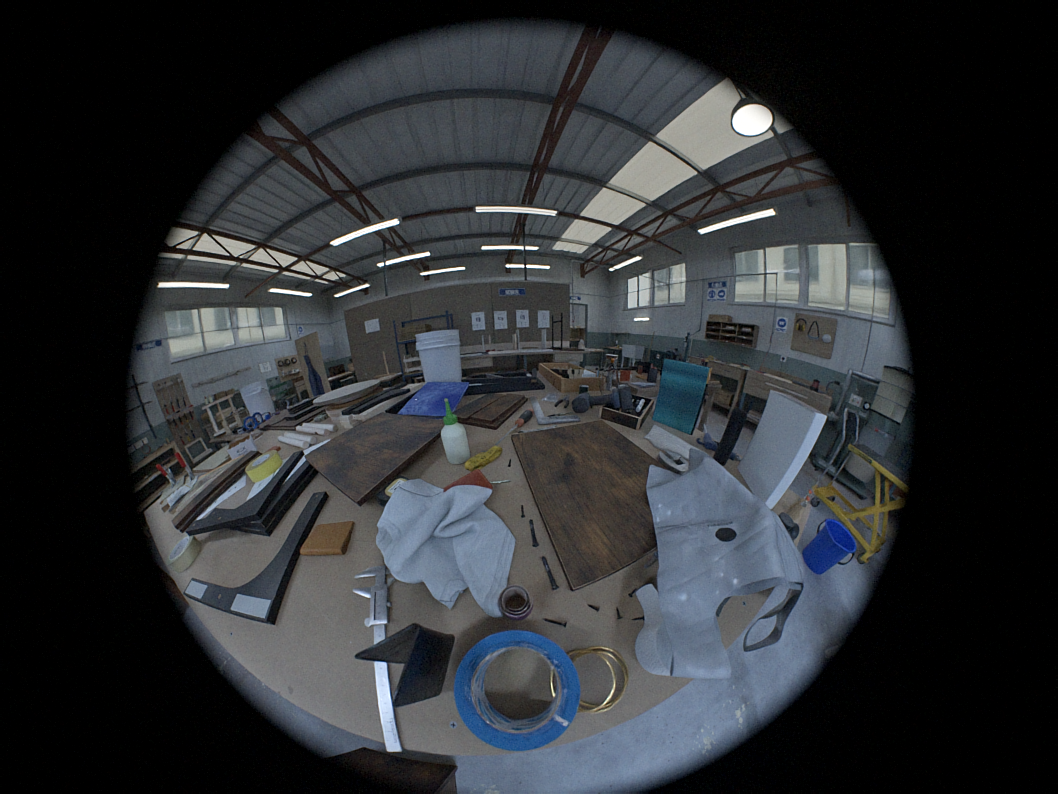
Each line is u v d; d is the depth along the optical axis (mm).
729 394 1953
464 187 1596
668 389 520
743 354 1815
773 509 166
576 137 751
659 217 1755
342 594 130
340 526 229
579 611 149
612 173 1206
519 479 383
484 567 205
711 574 102
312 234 1279
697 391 435
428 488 344
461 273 4358
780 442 172
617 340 5413
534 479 361
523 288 2686
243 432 592
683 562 134
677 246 2365
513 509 310
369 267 3277
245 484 229
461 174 1323
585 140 770
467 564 202
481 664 83
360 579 160
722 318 1922
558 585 184
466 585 182
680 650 54
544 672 89
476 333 2877
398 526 258
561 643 117
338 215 1226
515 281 2619
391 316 2475
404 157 801
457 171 1242
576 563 199
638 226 2339
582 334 7601
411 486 312
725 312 1948
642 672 67
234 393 1180
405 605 146
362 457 368
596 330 5684
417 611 143
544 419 621
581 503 295
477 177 1429
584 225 2723
